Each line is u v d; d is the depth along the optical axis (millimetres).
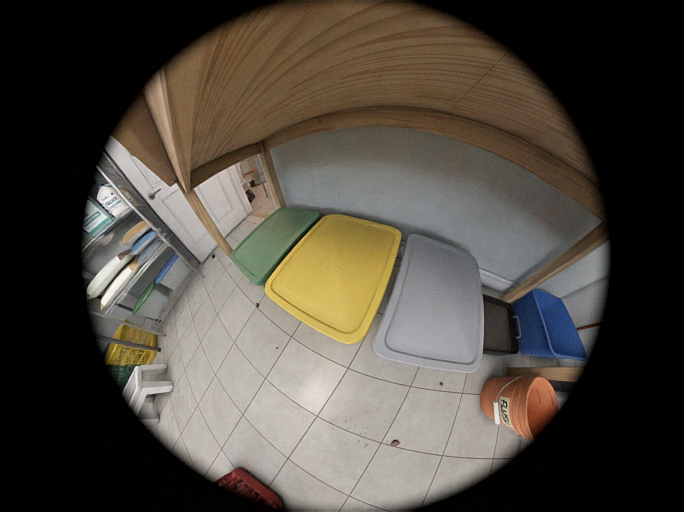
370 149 422
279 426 192
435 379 307
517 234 256
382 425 207
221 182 898
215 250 1068
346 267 417
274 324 567
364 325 295
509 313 311
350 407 285
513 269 347
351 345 496
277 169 687
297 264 440
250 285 734
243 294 687
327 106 206
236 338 482
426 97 105
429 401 241
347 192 646
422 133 274
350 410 275
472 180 289
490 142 126
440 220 503
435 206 472
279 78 54
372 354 457
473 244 462
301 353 472
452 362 179
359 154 460
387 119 241
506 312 324
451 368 168
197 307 581
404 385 327
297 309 333
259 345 478
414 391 295
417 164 383
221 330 497
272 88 70
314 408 280
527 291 256
